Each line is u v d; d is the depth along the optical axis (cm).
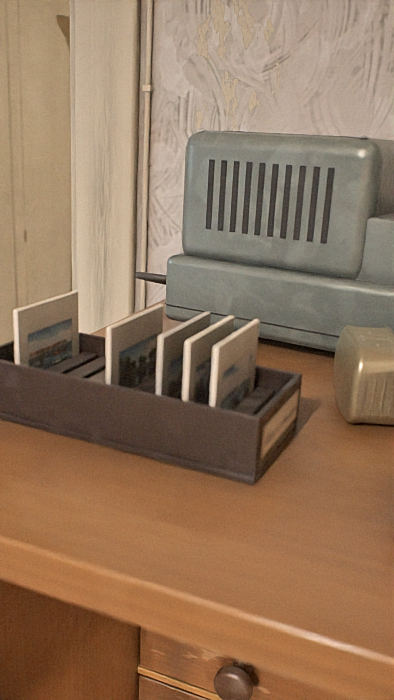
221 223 43.9
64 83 243.2
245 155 41.9
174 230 66.5
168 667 57.0
